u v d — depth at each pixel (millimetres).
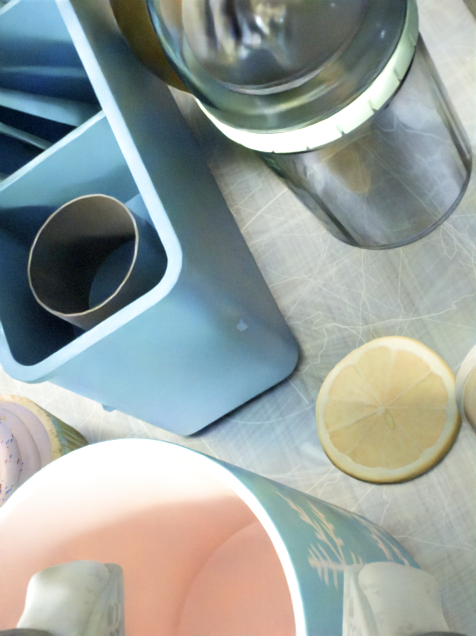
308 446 338
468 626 296
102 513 266
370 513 320
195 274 277
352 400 333
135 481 258
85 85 378
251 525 329
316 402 342
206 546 325
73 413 387
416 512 314
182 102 413
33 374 273
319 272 357
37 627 124
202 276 282
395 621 124
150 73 392
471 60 357
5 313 291
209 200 353
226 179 390
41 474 236
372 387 332
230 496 292
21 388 402
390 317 339
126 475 252
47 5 339
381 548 277
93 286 332
